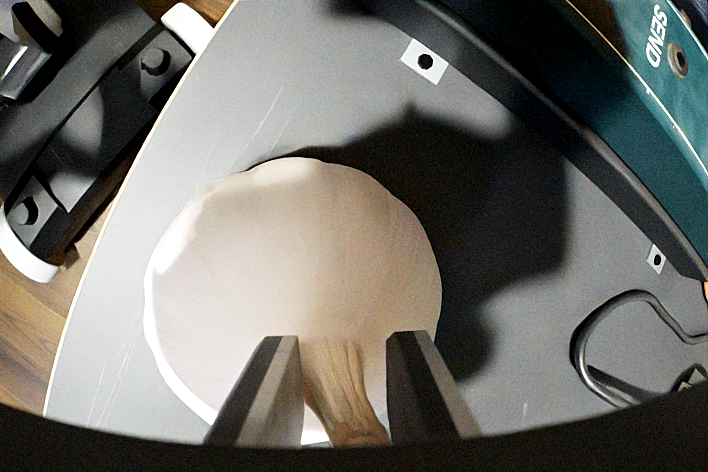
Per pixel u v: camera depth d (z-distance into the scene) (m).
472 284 0.213
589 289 0.235
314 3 0.176
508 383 0.227
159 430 0.181
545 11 0.125
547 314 0.228
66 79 0.663
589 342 0.241
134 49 0.674
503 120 0.206
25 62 0.504
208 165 0.174
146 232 0.171
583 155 0.200
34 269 0.686
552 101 0.176
